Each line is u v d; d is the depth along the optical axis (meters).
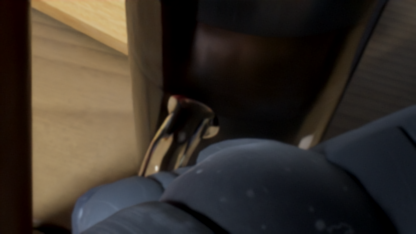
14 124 0.205
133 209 0.077
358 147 0.080
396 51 0.404
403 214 0.077
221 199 0.075
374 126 0.085
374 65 0.396
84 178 0.341
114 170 0.345
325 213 0.074
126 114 0.366
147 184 0.121
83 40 0.396
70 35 0.398
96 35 0.389
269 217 0.073
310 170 0.076
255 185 0.075
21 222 0.229
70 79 0.378
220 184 0.076
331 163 0.079
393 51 0.404
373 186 0.078
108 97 0.372
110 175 0.343
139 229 0.073
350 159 0.079
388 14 0.422
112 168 0.346
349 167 0.079
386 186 0.078
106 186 0.123
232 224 0.073
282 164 0.077
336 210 0.074
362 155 0.080
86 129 0.359
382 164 0.079
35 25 0.401
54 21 0.403
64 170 0.344
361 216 0.075
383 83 0.389
